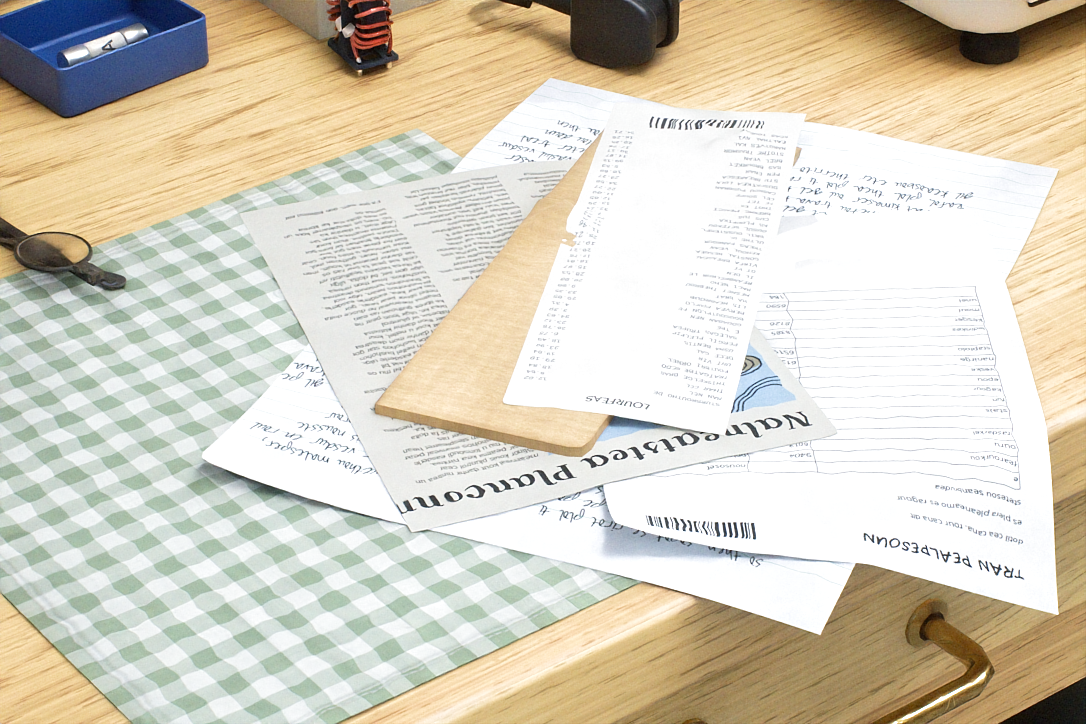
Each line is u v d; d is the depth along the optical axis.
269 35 1.273
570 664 0.933
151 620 0.946
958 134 1.200
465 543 0.978
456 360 1.056
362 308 1.092
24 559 0.972
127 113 1.218
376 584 0.961
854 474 1.006
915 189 1.164
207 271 1.117
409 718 0.908
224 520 0.989
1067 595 1.167
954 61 1.251
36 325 1.086
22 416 1.039
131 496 1.000
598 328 1.071
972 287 1.104
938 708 1.075
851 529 0.984
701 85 1.235
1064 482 1.050
